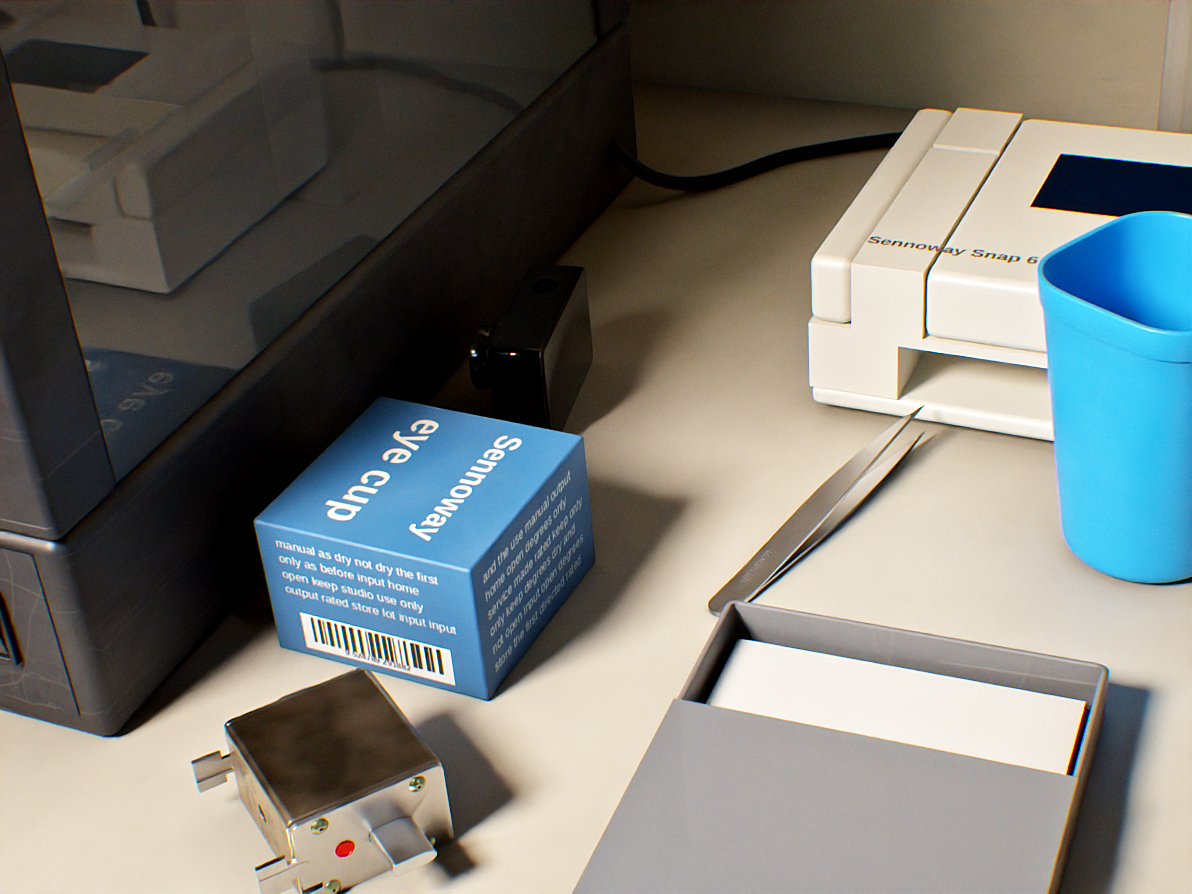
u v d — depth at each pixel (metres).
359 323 0.676
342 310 0.665
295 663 0.616
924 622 0.608
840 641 0.588
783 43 0.933
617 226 0.845
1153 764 0.550
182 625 0.610
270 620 0.635
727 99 0.945
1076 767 0.526
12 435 0.529
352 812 0.522
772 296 0.784
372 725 0.544
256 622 0.635
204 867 0.545
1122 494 0.592
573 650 0.610
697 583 0.633
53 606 0.563
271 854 0.547
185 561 0.605
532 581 0.604
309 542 0.589
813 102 0.935
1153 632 0.596
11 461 0.535
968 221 0.687
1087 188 0.700
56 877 0.547
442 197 0.718
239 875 0.541
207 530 0.613
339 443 0.626
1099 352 0.569
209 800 0.567
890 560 0.635
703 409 0.719
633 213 0.854
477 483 0.601
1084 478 0.601
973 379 0.699
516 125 0.763
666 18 0.951
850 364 0.692
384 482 0.606
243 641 0.627
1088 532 0.611
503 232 0.765
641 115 0.938
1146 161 0.714
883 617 0.612
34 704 0.593
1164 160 0.714
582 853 0.538
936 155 0.732
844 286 0.676
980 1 0.882
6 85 0.497
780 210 0.845
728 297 0.786
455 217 0.727
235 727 0.548
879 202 0.705
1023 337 0.658
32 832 0.562
